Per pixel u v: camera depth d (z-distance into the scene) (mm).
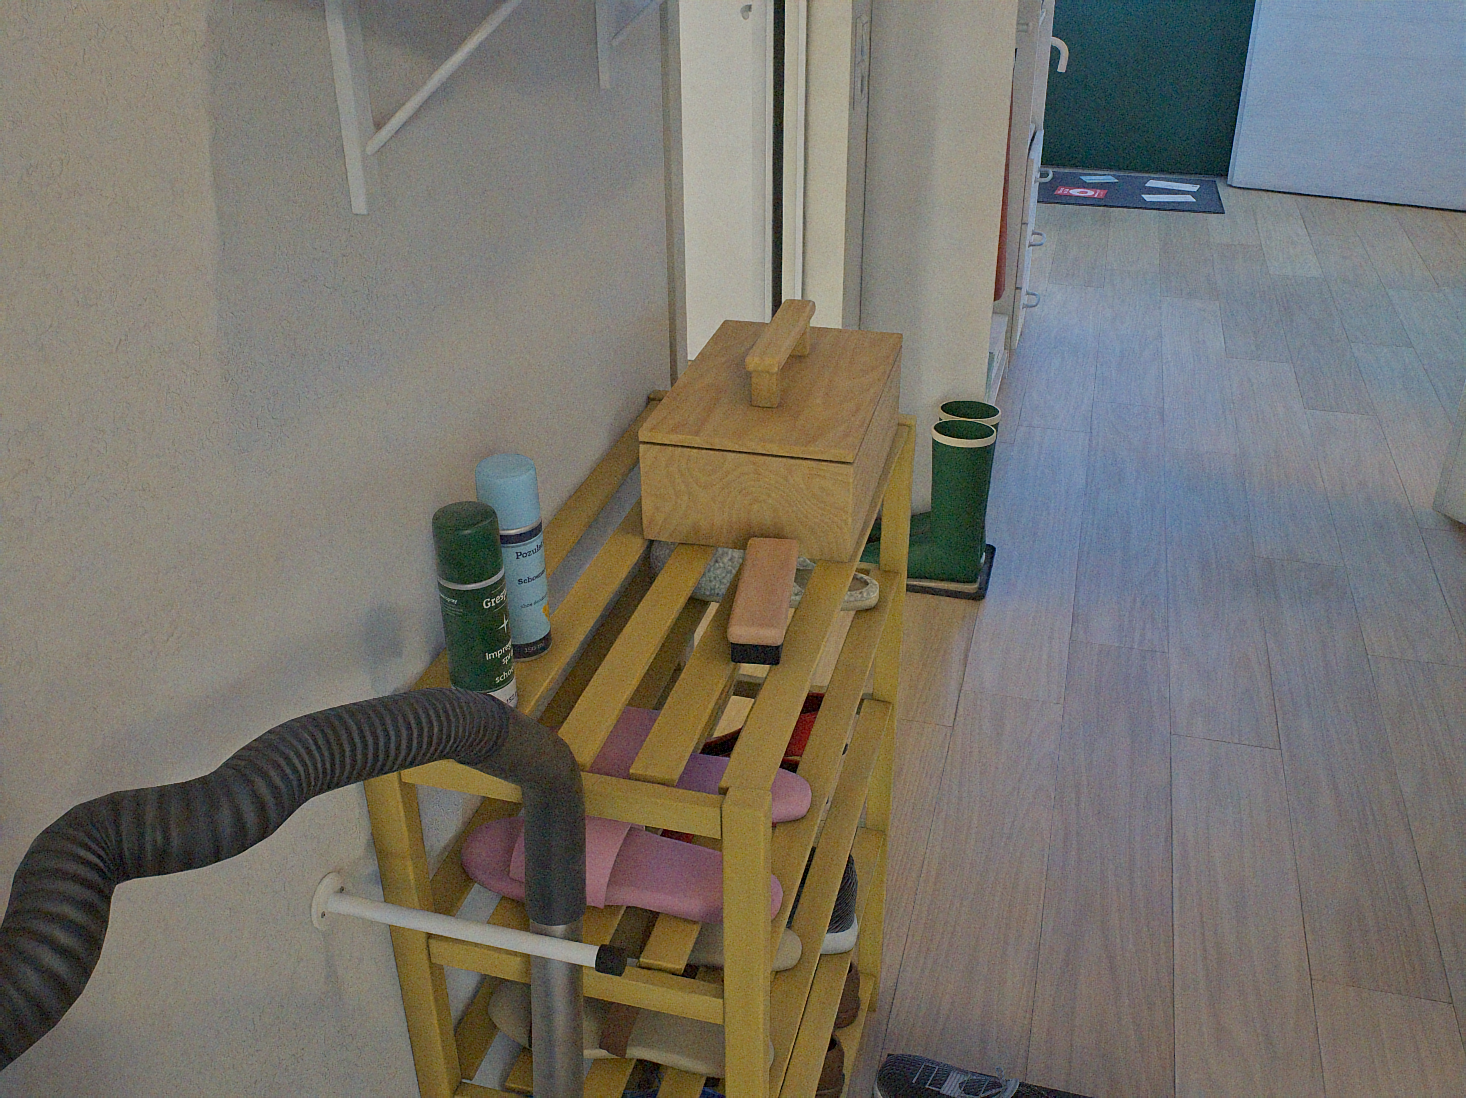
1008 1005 1875
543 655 1052
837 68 2384
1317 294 4613
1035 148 3735
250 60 745
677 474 1178
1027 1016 1858
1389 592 2855
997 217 2680
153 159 679
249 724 826
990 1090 1594
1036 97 3905
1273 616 2774
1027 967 1937
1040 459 3448
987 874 2108
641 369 1484
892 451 1381
